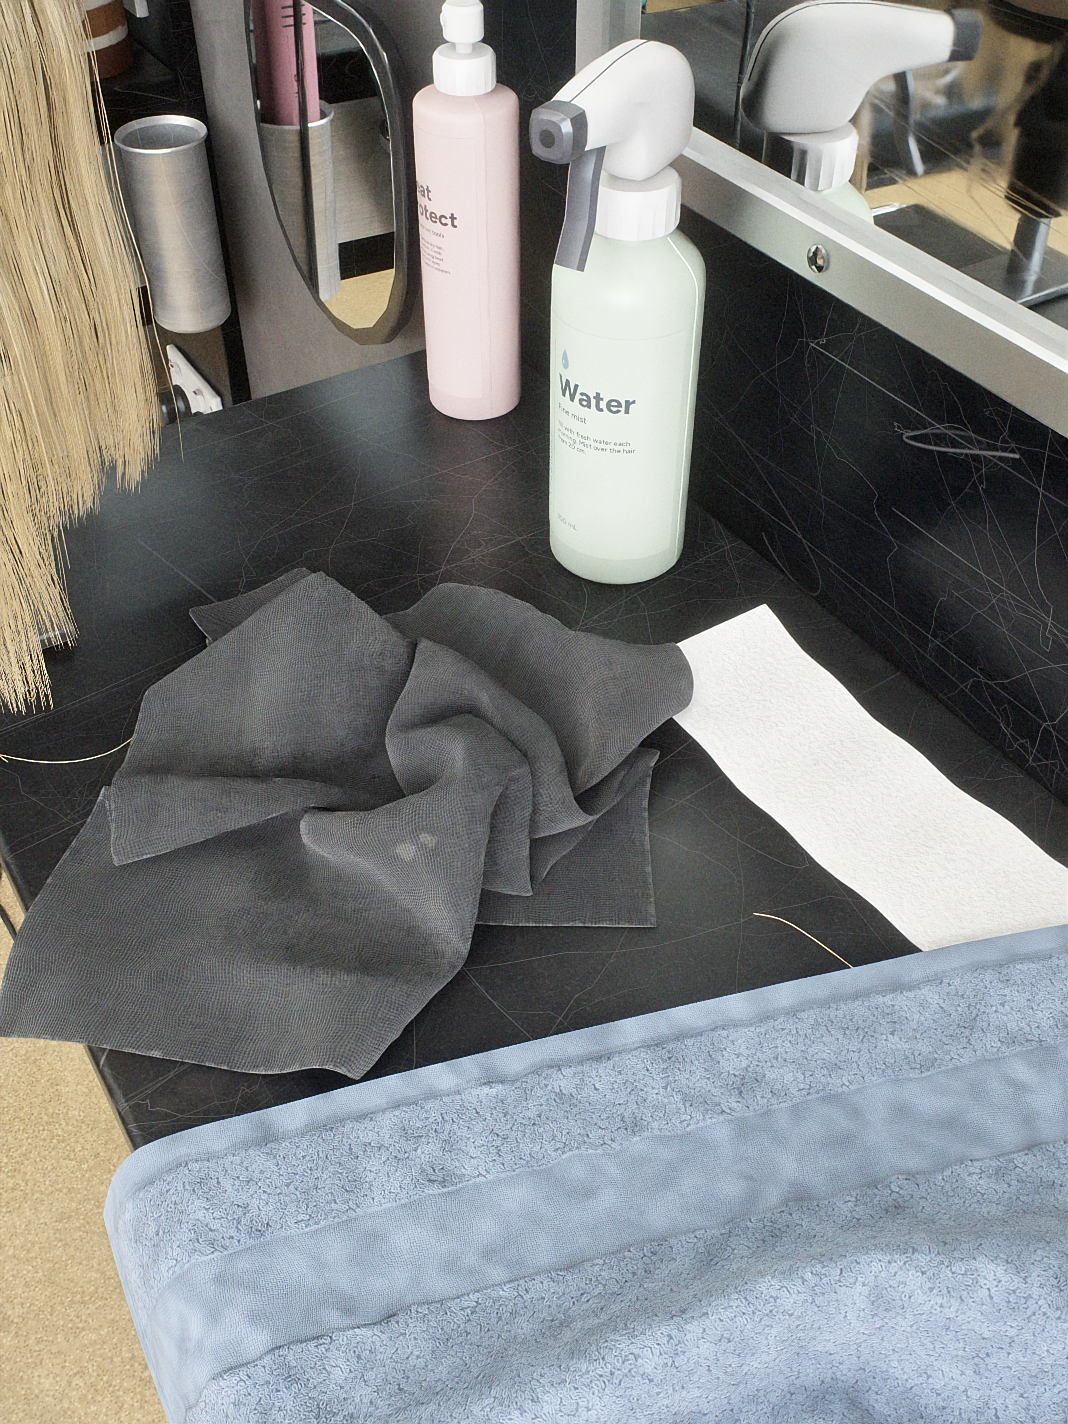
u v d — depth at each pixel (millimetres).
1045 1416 350
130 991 445
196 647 571
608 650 503
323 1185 395
